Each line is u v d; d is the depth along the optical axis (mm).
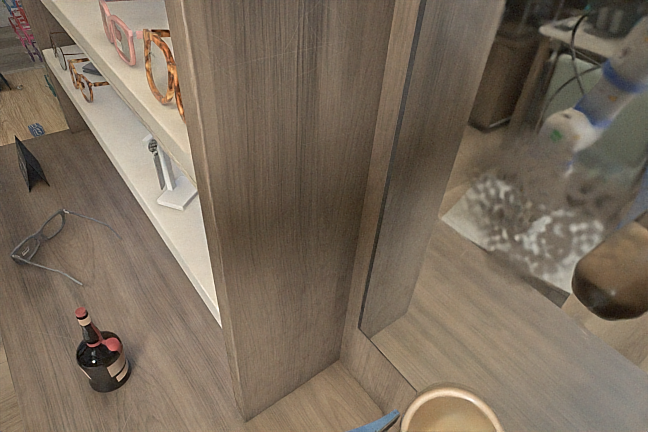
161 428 631
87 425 628
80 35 563
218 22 271
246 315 480
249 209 386
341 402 677
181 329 754
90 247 881
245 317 481
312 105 361
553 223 303
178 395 669
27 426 622
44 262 845
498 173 324
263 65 309
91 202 981
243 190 368
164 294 807
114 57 509
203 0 258
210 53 280
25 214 940
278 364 599
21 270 827
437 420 322
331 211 466
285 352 591
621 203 261
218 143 324
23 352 705
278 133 355
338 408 669
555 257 312
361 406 674
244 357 530
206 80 289
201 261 572
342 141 411
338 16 325
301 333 588
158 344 730
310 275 515
